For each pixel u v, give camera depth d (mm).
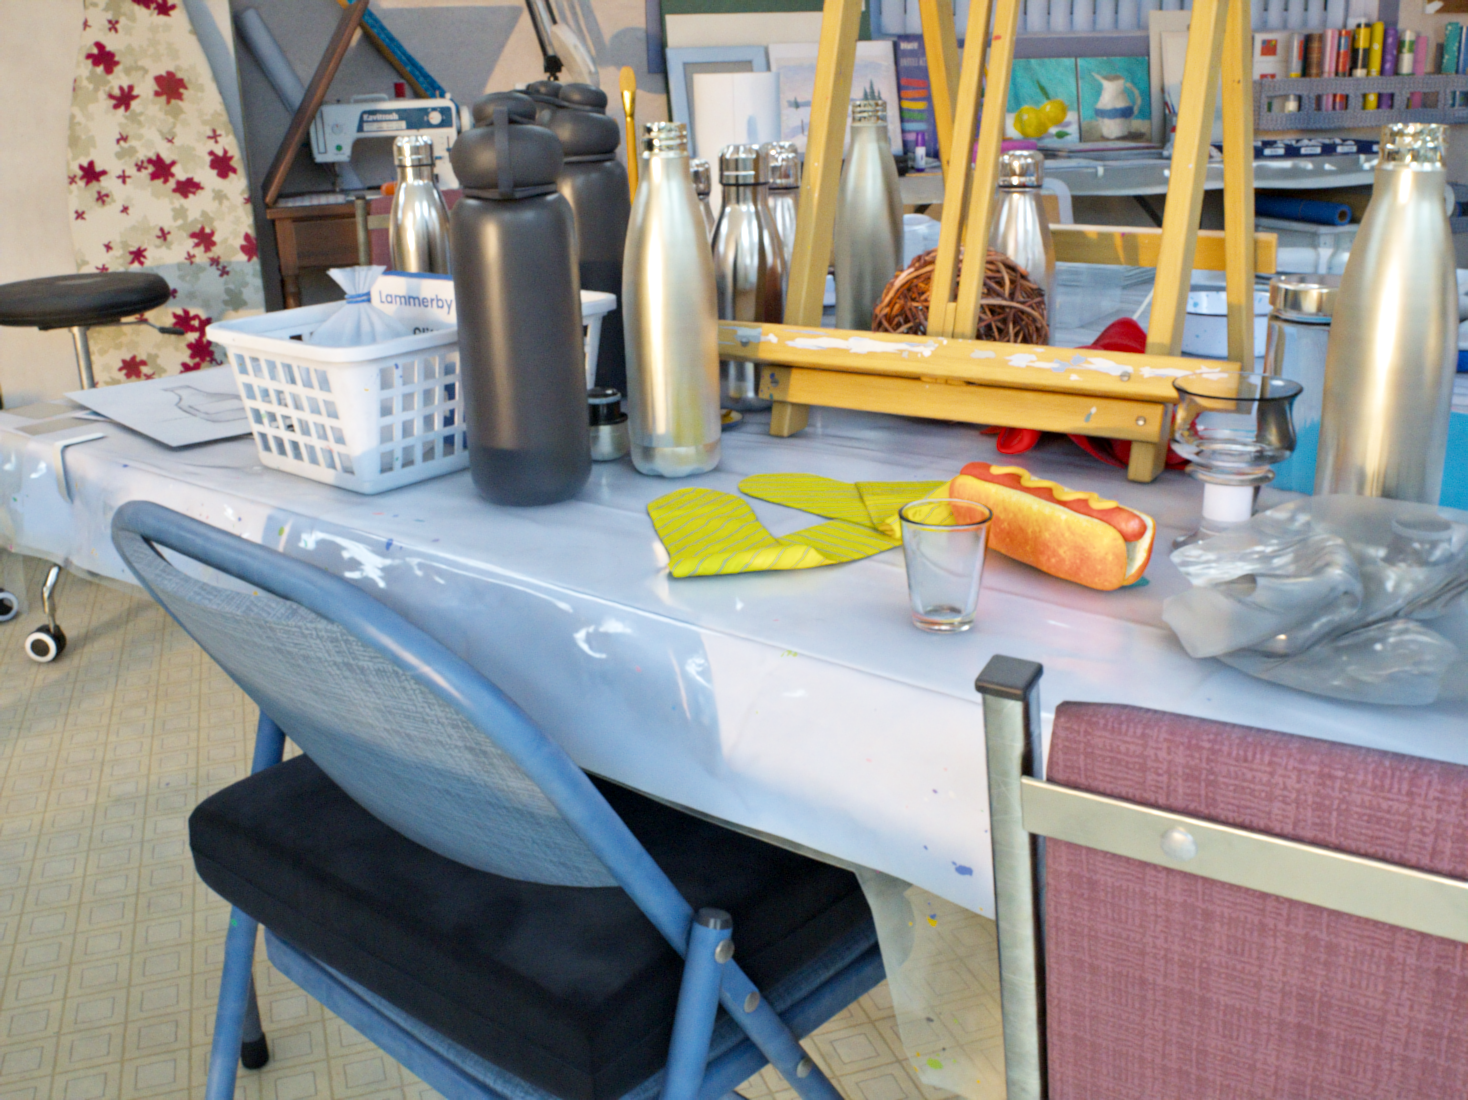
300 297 3697
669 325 1043
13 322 2580
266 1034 1616
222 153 3080
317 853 921
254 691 847
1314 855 442
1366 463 807
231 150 3085
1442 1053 456
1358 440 806
